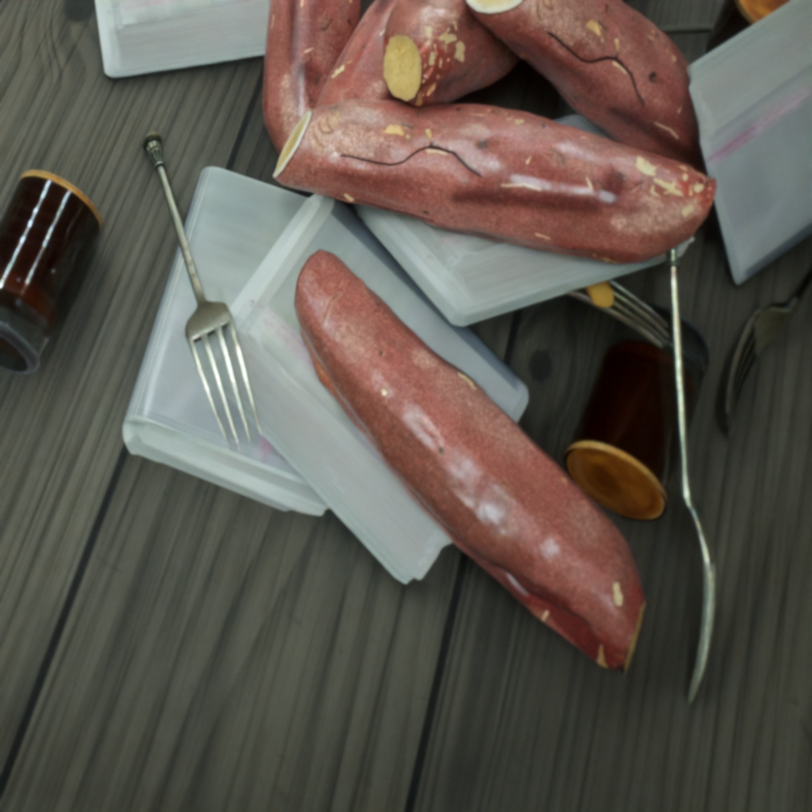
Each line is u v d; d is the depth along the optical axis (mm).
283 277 546
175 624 513
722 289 586
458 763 485
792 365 566
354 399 499
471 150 505
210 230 588
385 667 503
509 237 508
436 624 511
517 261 517
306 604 516
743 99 553
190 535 531
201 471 544
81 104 644
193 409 543
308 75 597
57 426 557
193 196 616
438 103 535
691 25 648
